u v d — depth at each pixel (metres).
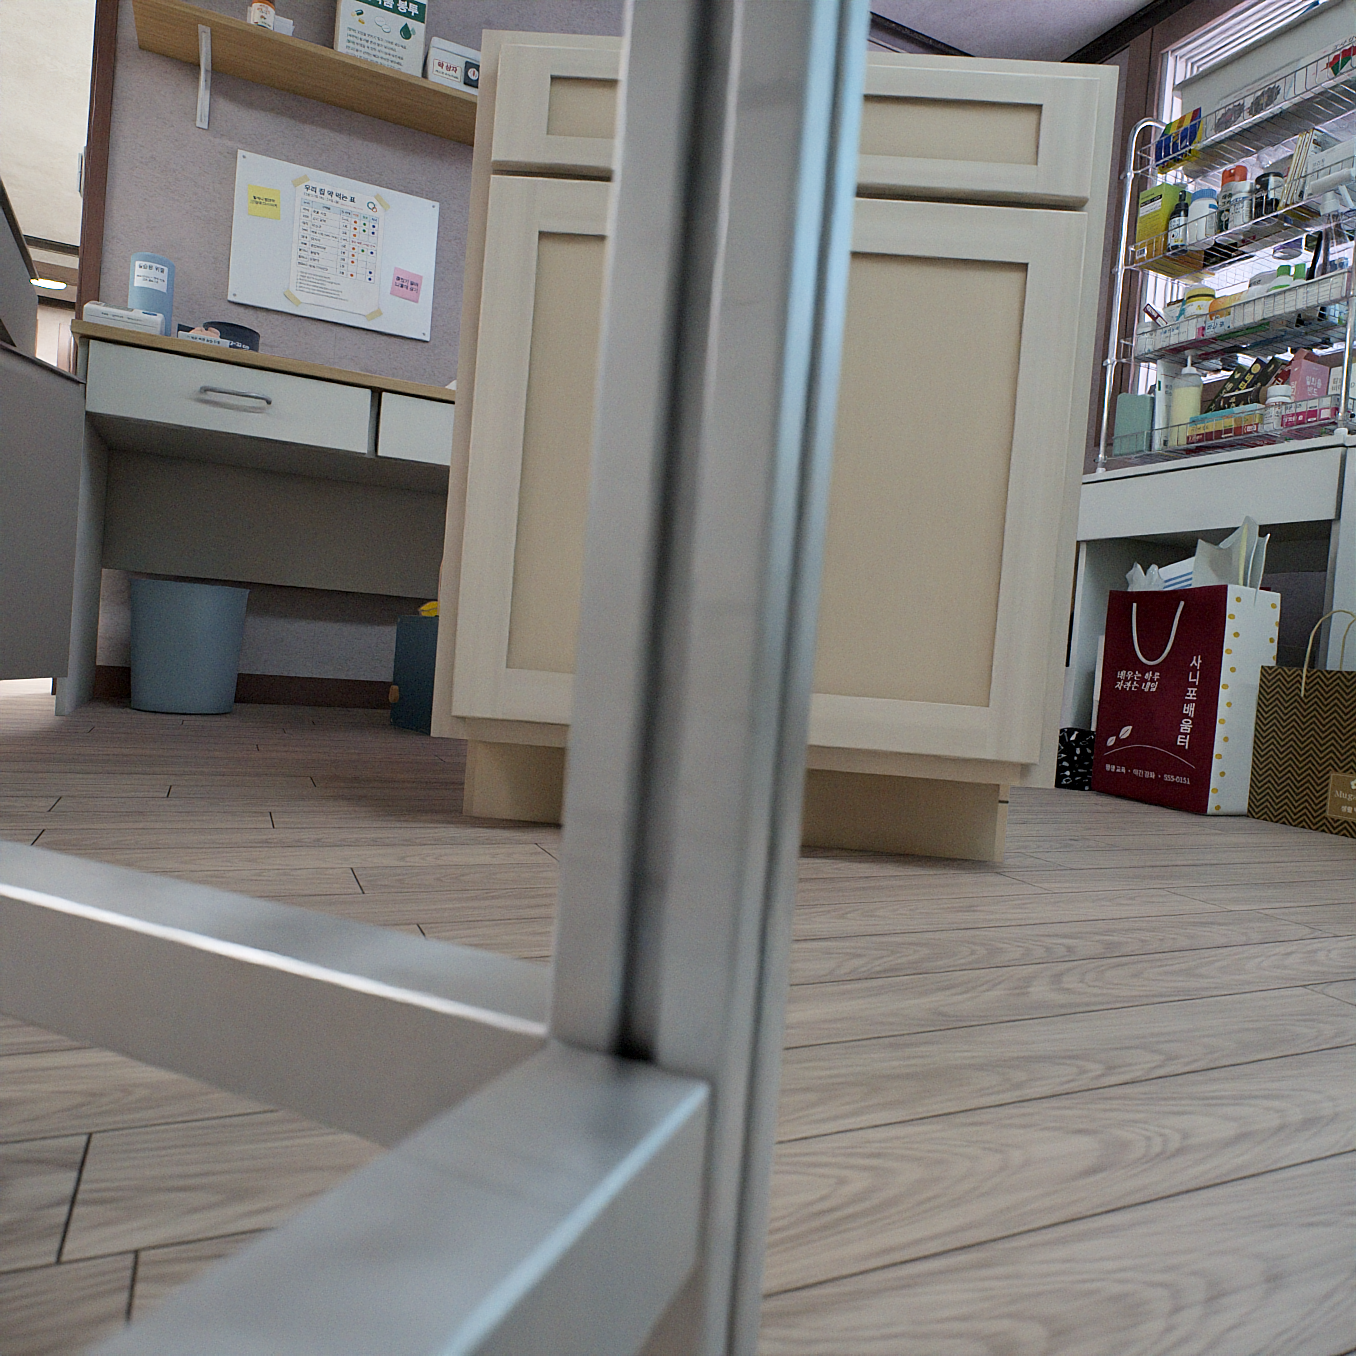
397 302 2.494
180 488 2.286
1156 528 2.119
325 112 2.409
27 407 1.647
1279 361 2.042
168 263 2.188
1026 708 1.030
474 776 1.166
